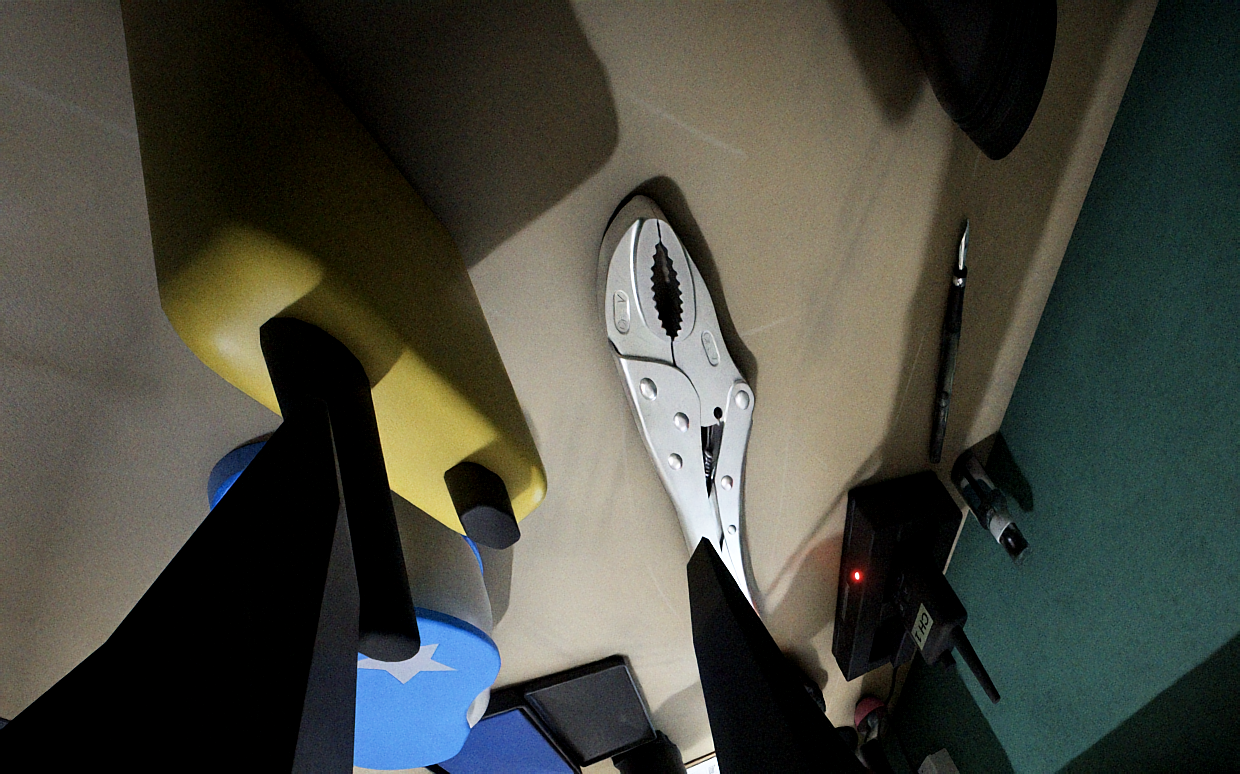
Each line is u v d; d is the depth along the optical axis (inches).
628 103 5.80
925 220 8.92
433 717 7.70
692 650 14.37
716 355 8.08
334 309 3.21
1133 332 10.77
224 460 5.99
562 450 8.22
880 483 13.63
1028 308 12.06
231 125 3.15
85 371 5.00
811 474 11.94
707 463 9.55
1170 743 13.89
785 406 10.10
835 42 6.45
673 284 7.14
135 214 4.54
